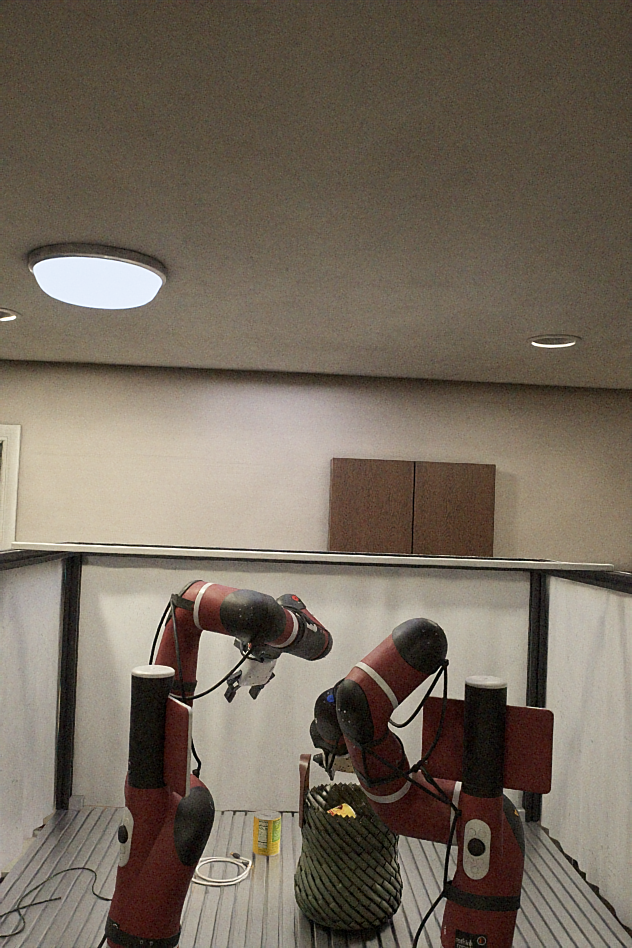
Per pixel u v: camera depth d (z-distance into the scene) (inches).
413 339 94.75
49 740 95.18
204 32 35.03
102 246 64.72
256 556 78.81
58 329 96.40
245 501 119.16
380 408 120.84
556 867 86.11
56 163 49.26
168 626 68.85
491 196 51.92
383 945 68.99
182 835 58.99
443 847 90.73
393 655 56.23
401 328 89.49
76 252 64.45
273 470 119.58
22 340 103.61
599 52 35.23
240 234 61.06
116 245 64.61
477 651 101.99
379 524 115.47
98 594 100.64
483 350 99.23
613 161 45.98
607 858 78.99
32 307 85.97
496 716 60.19
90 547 78.27
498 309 79.73
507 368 110.19
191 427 119.22
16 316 89.43
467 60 36.43
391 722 61.18
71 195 54.37
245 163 48.45
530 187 50.21
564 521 121.57
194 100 41.06
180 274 72.07
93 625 100.38
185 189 52.75
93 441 118.36
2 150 47.58
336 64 37.24
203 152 47.13
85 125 44.15
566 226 56.57
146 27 34.78
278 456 119.71
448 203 53.41
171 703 59.30
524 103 40.01
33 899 74.78
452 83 38.47
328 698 70.22
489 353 100.85
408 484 115.95
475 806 59.93
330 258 66.01
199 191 53.01
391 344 97.98
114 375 118.95
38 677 90.72
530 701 99.93
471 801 60.14
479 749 60.12
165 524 118.39
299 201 54.13
